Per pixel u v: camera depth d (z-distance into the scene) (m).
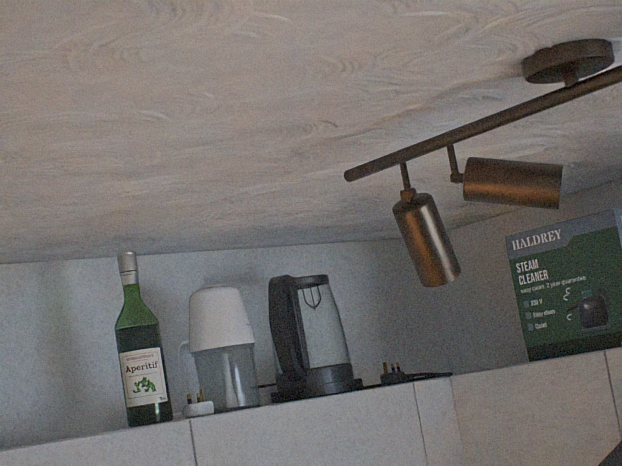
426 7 1.101
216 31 1.065
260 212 2.112
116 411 2.297
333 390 2.273
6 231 1.889
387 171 1.905
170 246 2.345
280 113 1.413
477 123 1.446
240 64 1.185
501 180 1.451
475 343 2.778
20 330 2.214
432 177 2.031
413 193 1.546
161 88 1.224
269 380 2.526
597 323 2.186
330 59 1.214
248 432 2.071
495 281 2.723
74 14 0.968
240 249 2.552
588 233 2.196
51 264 2.280
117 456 1.913
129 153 1.491
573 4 1.167
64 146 1.393
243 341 2.190
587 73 1.368
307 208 2.139
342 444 2.188
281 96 1.329
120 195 1.740
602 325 2.179
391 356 2.744
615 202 2.462
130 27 1.021
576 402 2.144
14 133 1.305
